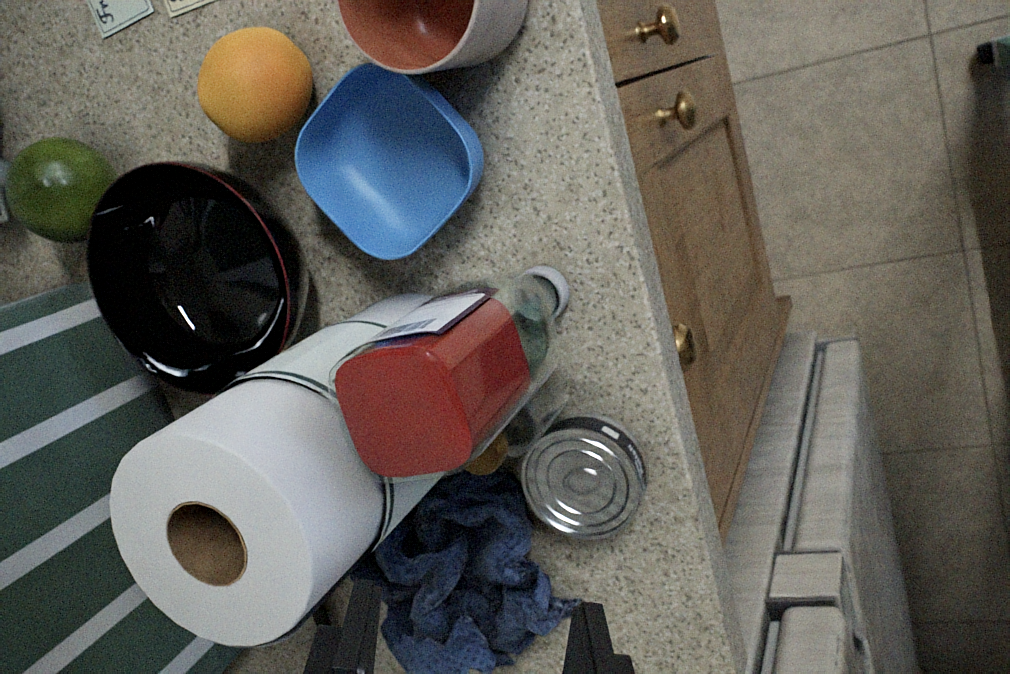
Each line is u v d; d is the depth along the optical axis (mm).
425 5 544
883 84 1299
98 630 614
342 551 432
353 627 214
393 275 609
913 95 1290
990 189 1293
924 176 1317
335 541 424
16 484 582
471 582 647
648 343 562
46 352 622
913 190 1328
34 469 595
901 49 1278
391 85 558
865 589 891
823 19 1300
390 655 714
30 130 677
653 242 740
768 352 1164
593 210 548
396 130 570
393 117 568
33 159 600
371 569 646
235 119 541
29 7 644
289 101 545
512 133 551
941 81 1273
